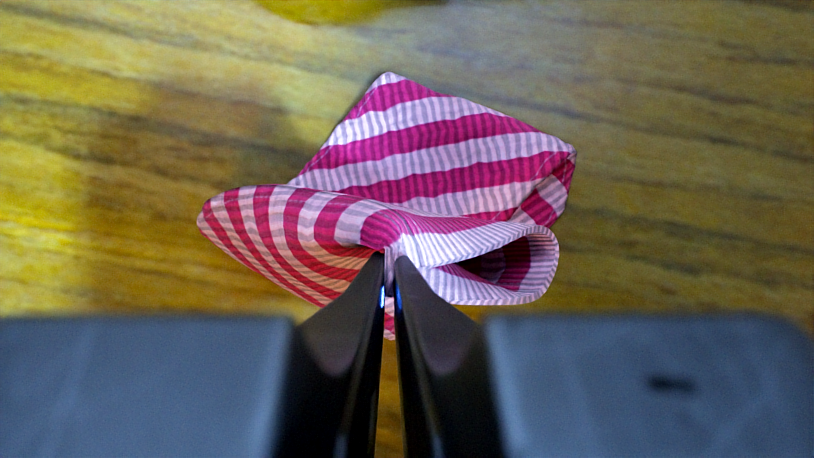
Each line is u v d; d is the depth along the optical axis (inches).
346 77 10.27
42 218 10.37
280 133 10.27
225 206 8.07
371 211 5.77
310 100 10.28
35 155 10.42
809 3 10.02
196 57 10.39
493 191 9.48
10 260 10.36
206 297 10.20
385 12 10.30
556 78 10.13
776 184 9.91
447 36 10.24
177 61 10.40
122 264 10.28
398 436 9.97
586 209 10.01
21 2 10.56
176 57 10.40
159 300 10.23
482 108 9.58
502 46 10.19
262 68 10.34
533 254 7.30
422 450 2.79
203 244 10.24
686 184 9.97
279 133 10.27
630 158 10.02
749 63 10.02
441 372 2.25
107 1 10.50
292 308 10.13
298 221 6.58
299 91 10.29
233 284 10.19
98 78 10.44
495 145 9.41
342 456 2.24
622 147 10.04
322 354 2.93
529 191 9.38
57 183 10.39
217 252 10.22
